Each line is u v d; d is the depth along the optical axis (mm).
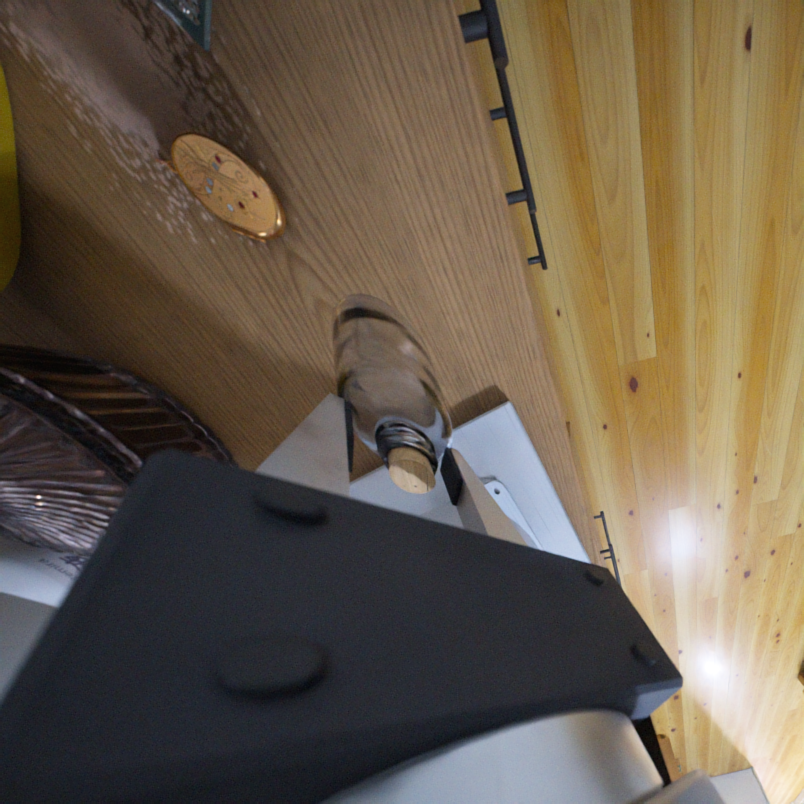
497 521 113
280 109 137
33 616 64
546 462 251
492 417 217
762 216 643
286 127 140
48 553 186
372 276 173
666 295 700
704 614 1437
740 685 1926
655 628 1451
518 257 177
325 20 126
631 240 637
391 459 108
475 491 120
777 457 990
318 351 189
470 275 178
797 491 1082
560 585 61
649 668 59
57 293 161
